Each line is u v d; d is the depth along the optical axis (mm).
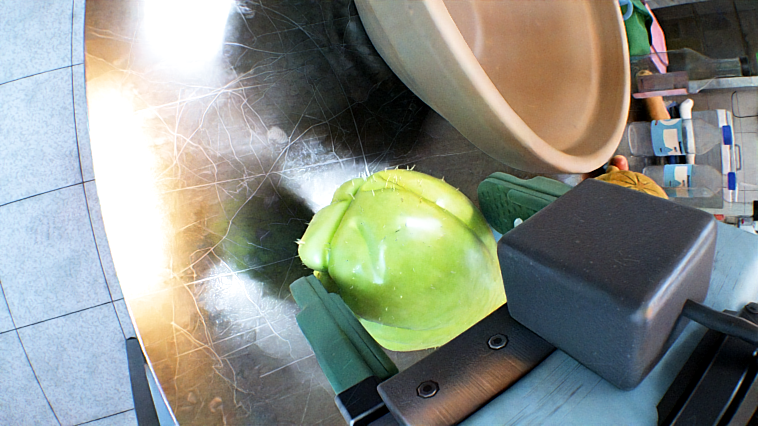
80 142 758
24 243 673
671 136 535
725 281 62
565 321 63
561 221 71
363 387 91
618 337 51
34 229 690
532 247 68
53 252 722
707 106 1983
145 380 624
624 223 63
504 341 78
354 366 99
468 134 198
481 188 180
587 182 80
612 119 273
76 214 760
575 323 60
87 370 762
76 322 754
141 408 521
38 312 690
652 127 566
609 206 69
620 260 56
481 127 185
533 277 67
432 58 163
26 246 676
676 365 53
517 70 329
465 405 68
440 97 181
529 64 329
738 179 1899
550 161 197
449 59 158
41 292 699
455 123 194
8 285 641
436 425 66
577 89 305
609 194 73
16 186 656
